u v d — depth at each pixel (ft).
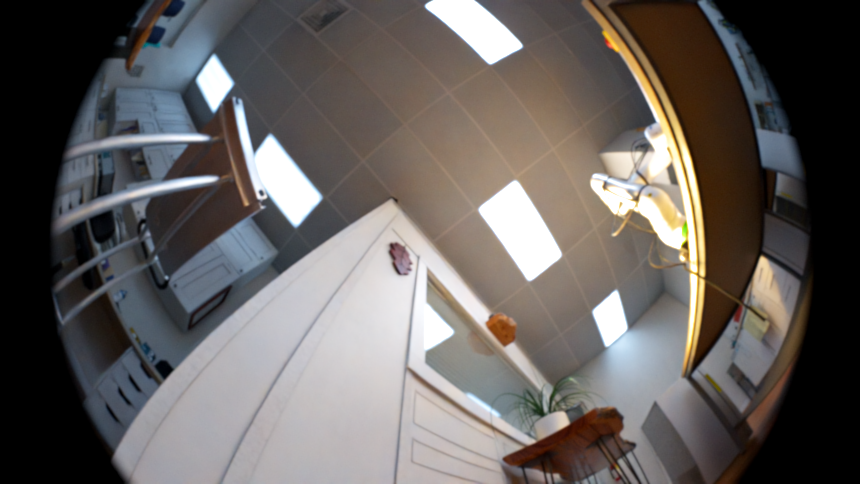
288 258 9.067
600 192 3.155
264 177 7.883
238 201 1.550
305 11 5.356
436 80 6.963
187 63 4.227
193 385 0.531
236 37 5.210
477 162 7.997
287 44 5.953
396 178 8.154
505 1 5.516
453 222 8.706
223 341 0.803
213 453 0.396
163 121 4.177
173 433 0.292
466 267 9.288
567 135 7.569
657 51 0.795
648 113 6.840
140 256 3.123
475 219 8.675
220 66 5.691
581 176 8.091
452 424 1.934
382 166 8.001
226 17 3.841
